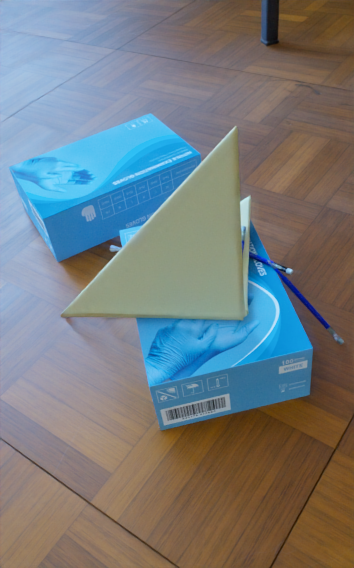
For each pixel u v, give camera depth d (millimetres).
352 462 389
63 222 556
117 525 378
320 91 772
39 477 410
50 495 399
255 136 709
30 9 1187
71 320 519
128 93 842
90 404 450
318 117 723
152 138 626
